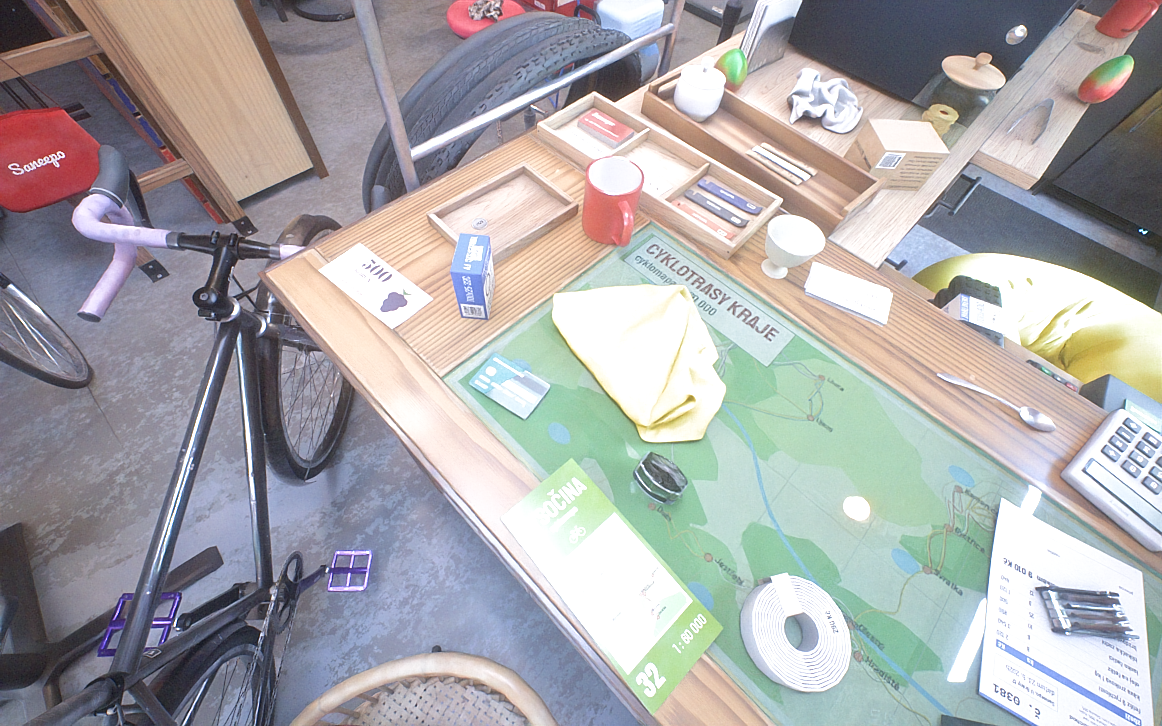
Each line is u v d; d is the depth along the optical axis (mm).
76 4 1212
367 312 605
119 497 1350
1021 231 2201
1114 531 518
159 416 1482
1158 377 1344
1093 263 2119
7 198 1315
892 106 950
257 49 1626
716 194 753
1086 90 976
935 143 759
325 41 2678
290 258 644
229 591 966
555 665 1208
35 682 1093
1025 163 876
